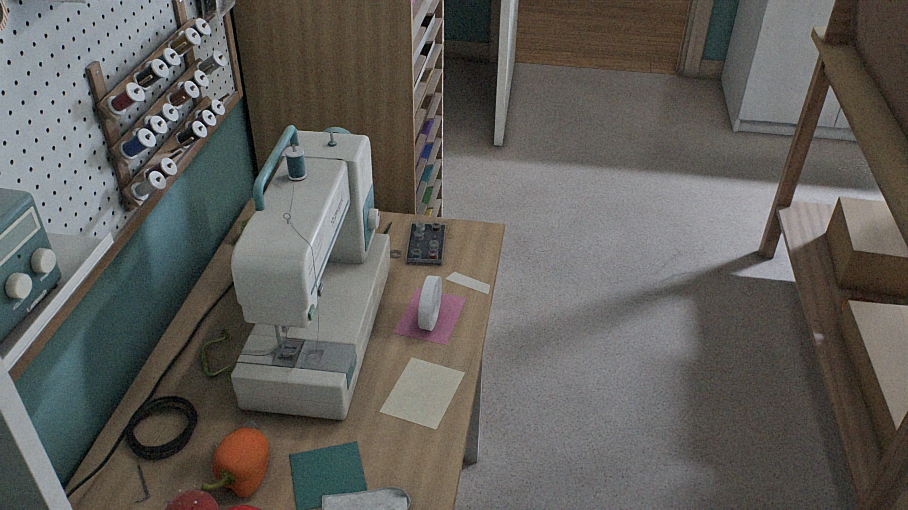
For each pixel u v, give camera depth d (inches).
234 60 59.61
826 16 122.43
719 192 122.31
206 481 45.06
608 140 134.37
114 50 44.22
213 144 60.53
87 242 37.86
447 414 49.08
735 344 96.32
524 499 78.89
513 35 144.02
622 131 136.83
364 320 51.28
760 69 129.07
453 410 49.33
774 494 79.64
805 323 99.37
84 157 42.49
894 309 83.33
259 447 43.93
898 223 68.22
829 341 84.56
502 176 125.22
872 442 74.07
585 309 100.98
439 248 61.77
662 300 102.49
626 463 82.42
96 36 42.39
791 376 92.28
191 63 52.76
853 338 81.94
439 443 47.33
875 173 74.28
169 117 46.32
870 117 75.54
